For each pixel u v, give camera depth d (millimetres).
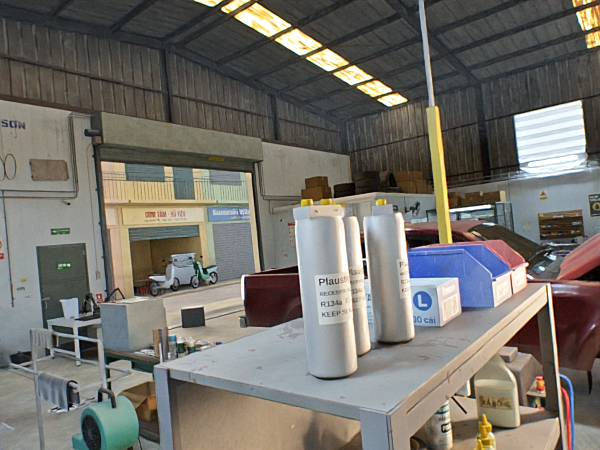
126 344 3923
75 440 2640
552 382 1084
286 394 495
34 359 3710
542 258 5050
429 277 931
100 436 2425
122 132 8870
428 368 528
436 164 1899
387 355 599
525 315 870
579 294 3465
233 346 735
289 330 820
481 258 993
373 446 420
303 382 521
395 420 414
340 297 519
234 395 773
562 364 3566
